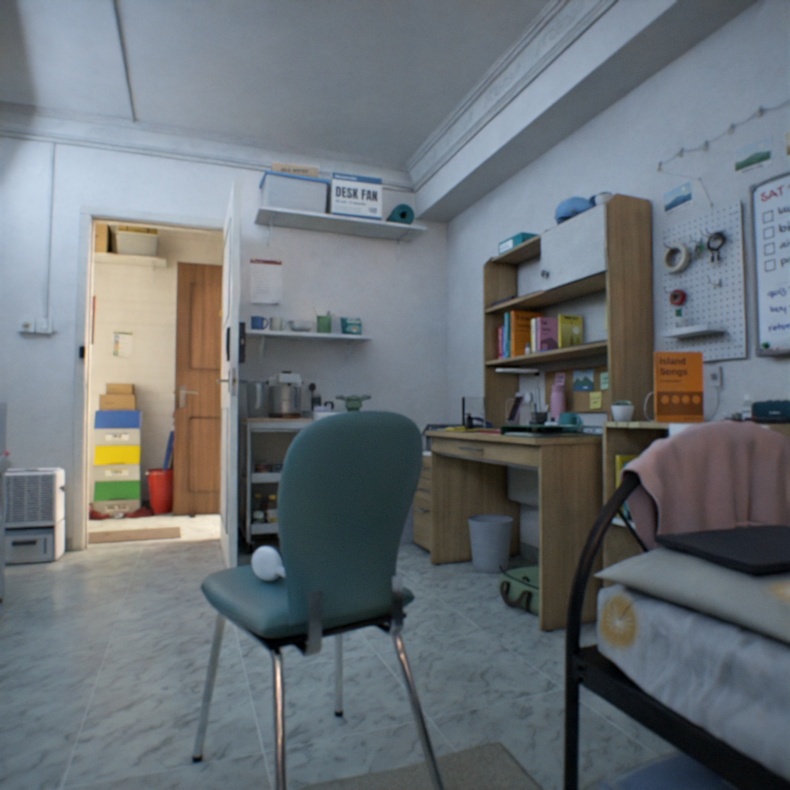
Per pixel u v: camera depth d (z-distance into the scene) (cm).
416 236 395.5
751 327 188.9
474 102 309.9
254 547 339.8
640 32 203.2
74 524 324.0
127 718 145.4
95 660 180.0
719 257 195.9
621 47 212.3
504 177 335.9
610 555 211.1
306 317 379.2
